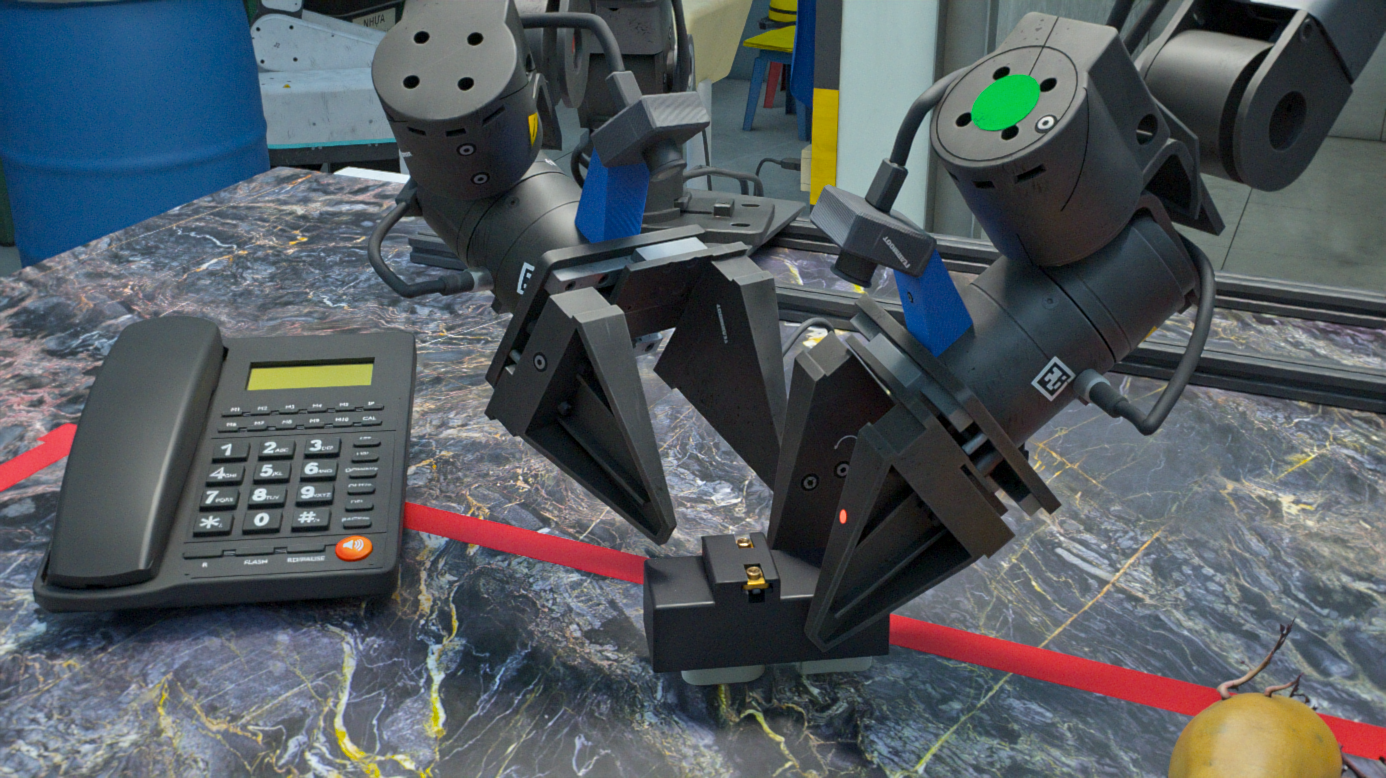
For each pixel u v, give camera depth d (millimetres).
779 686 640
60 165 2636
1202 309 590
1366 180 4204
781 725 615
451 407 893
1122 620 686
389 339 836
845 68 2538
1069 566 729
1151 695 634
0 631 677
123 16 2567
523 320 645
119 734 610
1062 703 629
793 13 4839
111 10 2559
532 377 630
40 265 1118
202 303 1048
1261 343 983
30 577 719
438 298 1057
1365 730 612
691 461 830
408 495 794
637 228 675
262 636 674
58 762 594
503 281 678
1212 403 899
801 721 618
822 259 1131
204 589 671
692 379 709
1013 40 569
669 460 831
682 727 614
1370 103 4556
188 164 2687
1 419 878
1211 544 748
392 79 626
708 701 630
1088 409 891
